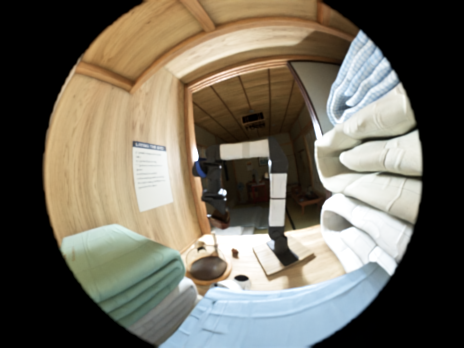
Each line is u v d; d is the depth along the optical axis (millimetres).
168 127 595
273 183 397
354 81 147
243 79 1395
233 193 4460
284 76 1313
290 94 1799
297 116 2823
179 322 60
